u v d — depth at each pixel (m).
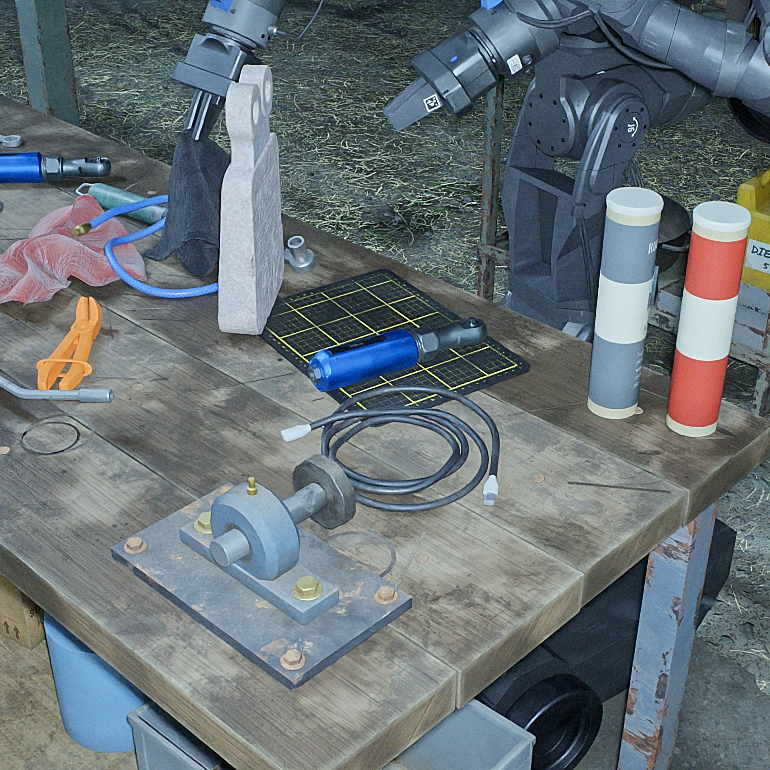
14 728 1.827
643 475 1.268
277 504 1.073
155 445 1.309
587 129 1.745
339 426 1.320
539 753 1.982
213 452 1.299
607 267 1.276
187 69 1.604
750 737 2.108
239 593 1.098
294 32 5.529
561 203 1.796
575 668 2.020
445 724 1.659
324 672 1.035
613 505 1.226
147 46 5.357
